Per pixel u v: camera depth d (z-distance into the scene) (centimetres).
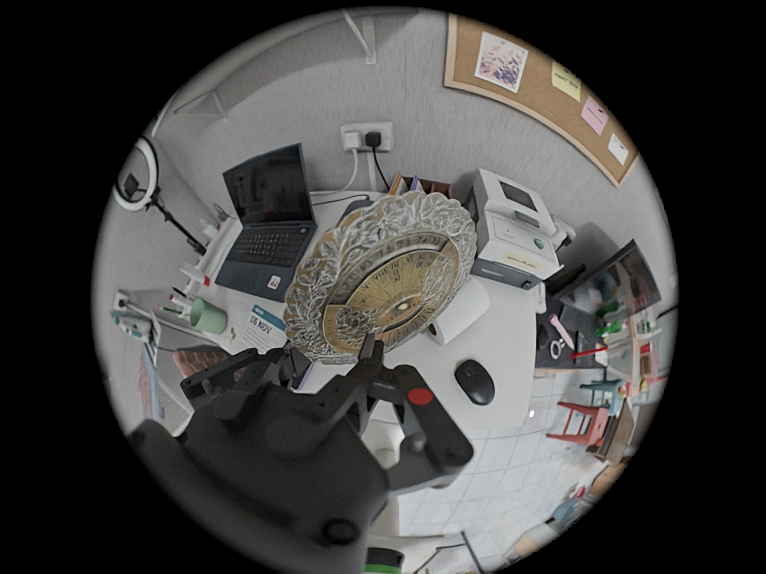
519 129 17.4
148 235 23.5
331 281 8.3
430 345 30.7
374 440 81.8
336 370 29.7
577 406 54.8
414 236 9.0
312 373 29.5
